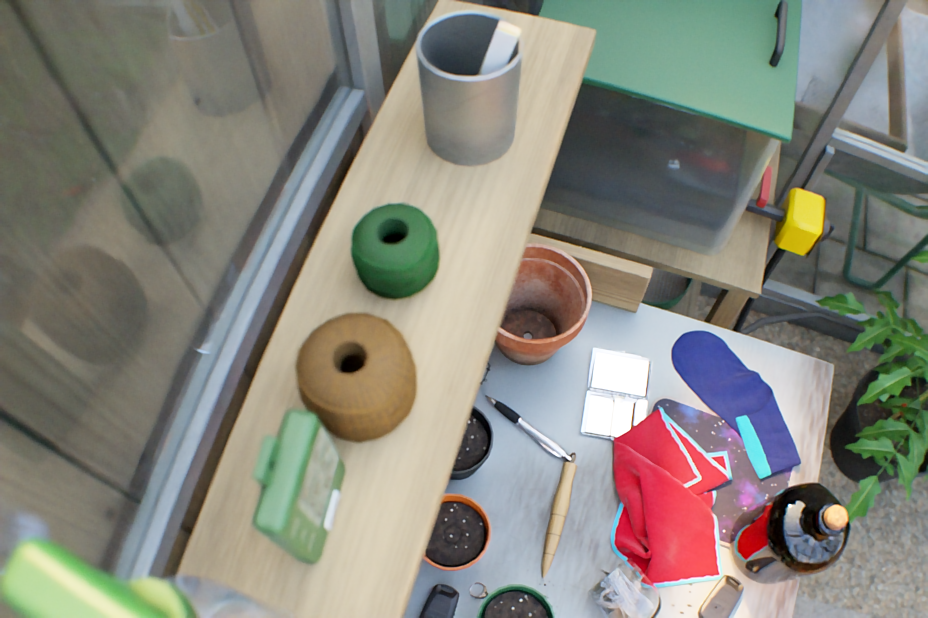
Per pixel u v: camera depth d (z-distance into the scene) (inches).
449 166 22.81
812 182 57.44
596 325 41.59
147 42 14.59
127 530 20.85
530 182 22.63
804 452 39.42
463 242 21.96
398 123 23.37
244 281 21.37
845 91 47.95
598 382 40.54
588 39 24.66
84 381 16.76
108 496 19.32
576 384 40.53
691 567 37.51
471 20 20.19
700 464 38.95
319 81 24.22
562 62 24.27
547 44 24.55
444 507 35.85
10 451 14.60
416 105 23.61
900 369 51.97
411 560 19.17
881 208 84.11
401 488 19.73
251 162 21.69
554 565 37.63
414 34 32.10
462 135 21.38
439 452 20.03
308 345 18.24
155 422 20.87
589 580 37.40
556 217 46.02
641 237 45.63
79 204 14.48
